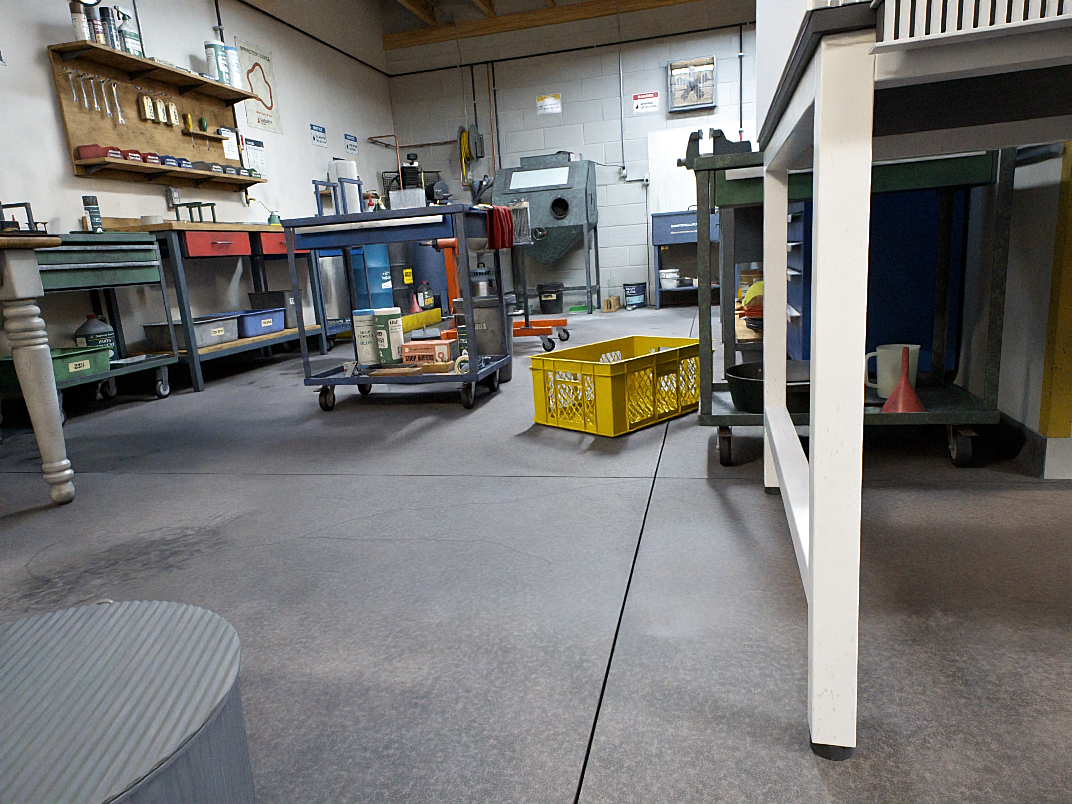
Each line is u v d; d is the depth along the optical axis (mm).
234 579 1488
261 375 4363
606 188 7178
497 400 3107
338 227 2855
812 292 785
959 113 1289
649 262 7232
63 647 573
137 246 3528
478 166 7440
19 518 1989
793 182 1758
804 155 1562
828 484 790
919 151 1507
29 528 1901
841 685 838
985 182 1663
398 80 7446
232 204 5026
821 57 703
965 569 1307
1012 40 661
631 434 2391
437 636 1204
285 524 1785
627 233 7222
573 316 6711
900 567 1331
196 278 4666
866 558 1376
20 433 3144
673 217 6527
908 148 1510
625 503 1757
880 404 2000
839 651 829
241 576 1500
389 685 1076
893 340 2324
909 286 2278
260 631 1266
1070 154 1579
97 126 3895
